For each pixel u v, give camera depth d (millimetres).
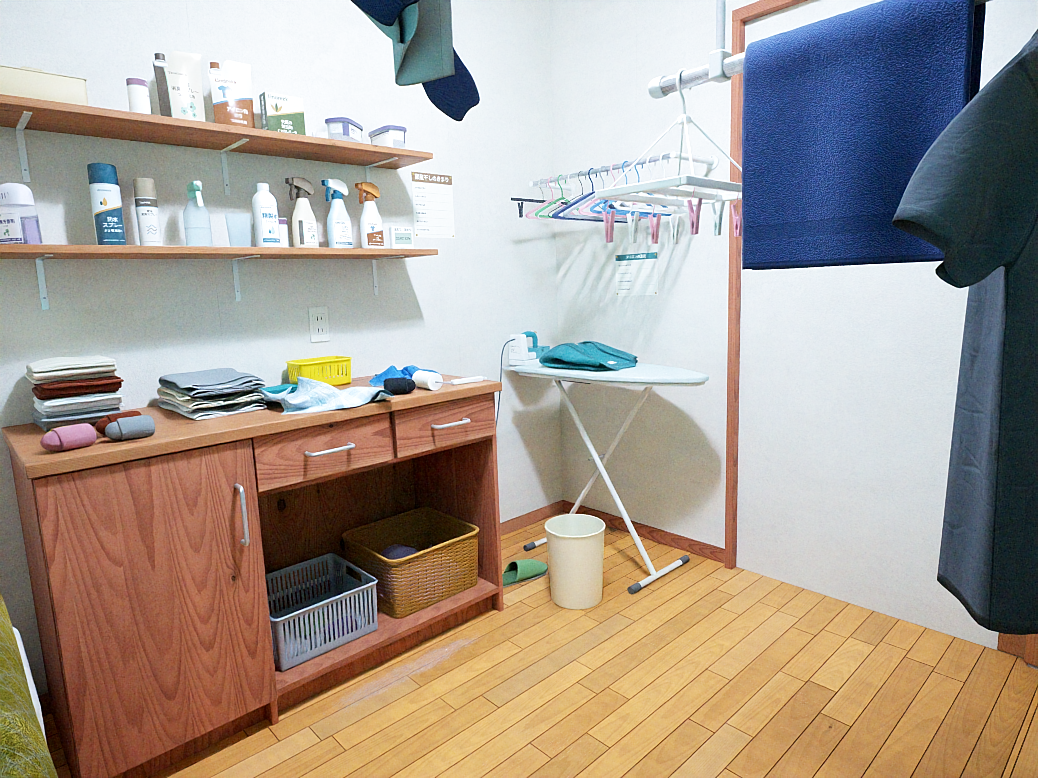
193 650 1467
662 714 1624
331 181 2013
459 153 2496
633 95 2501
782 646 1901
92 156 1685
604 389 2805
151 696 1414
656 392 2603
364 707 1696
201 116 1754
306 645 1831
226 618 1513
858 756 1458
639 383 2177
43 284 1633
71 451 1312
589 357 2374
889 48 925
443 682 1791
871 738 1513
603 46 2575
